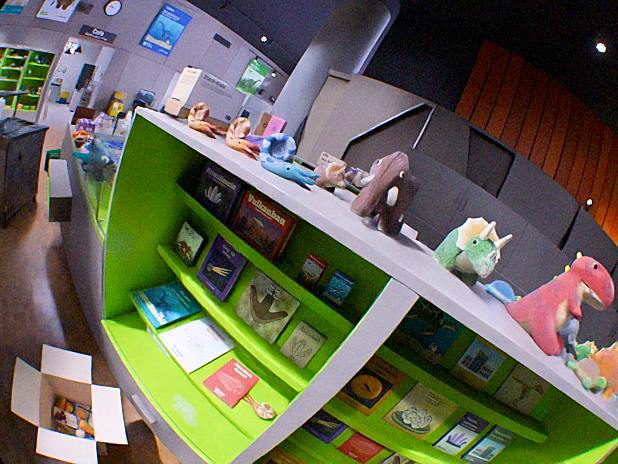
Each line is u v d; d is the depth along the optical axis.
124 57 3.918
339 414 0.645
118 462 0.510
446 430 0.596
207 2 4.108
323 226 0.338
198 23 4.950
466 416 0.571
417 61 2.701
